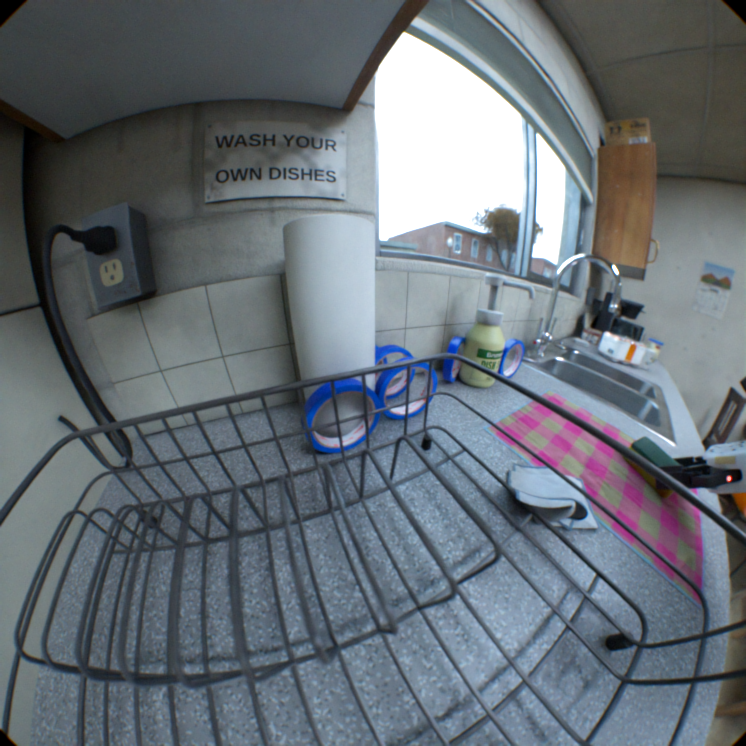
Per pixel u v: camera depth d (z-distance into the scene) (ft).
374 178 0.776
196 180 0.471
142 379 0.664
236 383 0.921
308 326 0.639
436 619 0.289
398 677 0.178
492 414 1.011
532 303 1.816
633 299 3.453
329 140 0.592
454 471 0.704
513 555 0.398
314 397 0.661
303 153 0.587
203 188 0.498
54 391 0.301
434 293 1.215
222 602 0.276
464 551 0.438
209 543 0.368
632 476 0.488
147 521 0.201
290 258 0.556
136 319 0.563
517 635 0.213
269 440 0.532
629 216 1.443
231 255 0.694
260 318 0.851
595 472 0.571
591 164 1.472
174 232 0.527
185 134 0.332
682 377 2.381
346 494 0.629
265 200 0.643
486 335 1.111
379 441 0.864
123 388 0.619
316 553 0.445
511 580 0.338
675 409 0.806
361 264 0.588
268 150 0.523
